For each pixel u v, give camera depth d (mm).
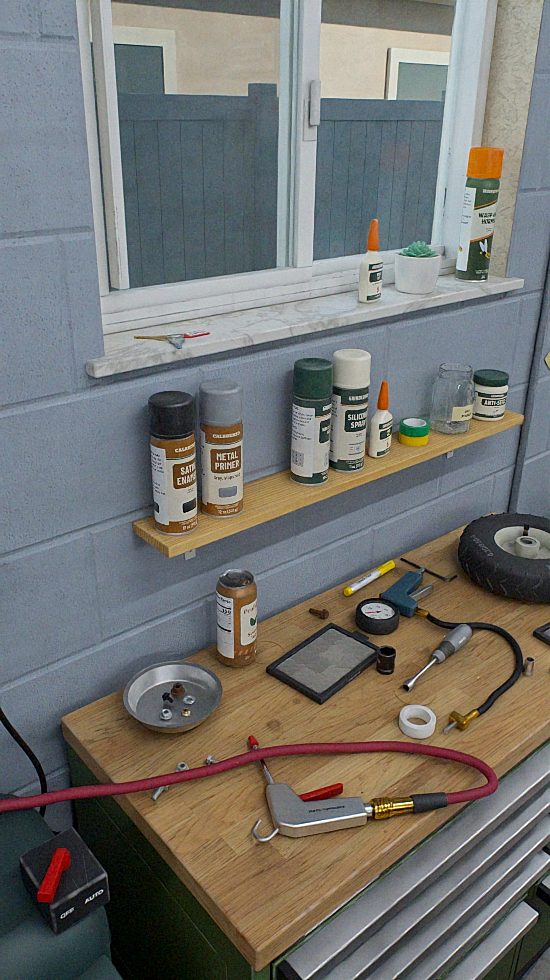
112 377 1064
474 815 1121
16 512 1041
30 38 853
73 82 897
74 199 945
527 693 1239
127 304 1158
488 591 1501
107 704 1205
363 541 1564
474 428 1529
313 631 1380
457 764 1103
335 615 1424
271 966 923
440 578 1538
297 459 1273
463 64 1477
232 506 1177
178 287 1205
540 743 1191
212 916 926
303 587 1491
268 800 1026
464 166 1535
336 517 1482
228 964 940
